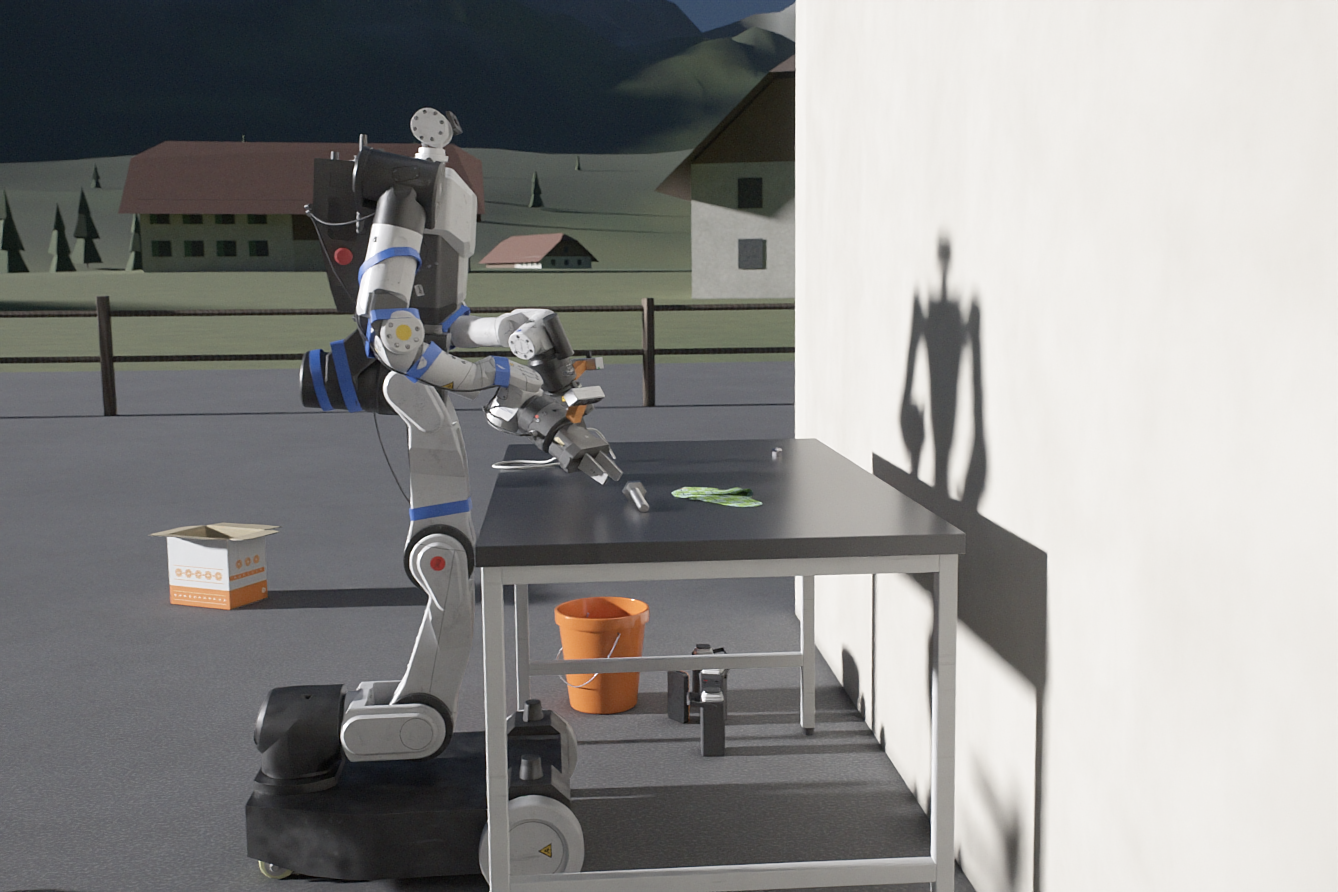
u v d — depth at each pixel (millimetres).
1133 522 1837
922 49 2891
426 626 2731
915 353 2994
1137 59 1799
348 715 2699
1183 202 1670
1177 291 1690
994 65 2402
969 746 2639
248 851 2655
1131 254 1827
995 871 2492
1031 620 2259
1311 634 1400
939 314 2791
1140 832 1839
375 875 2604
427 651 2737
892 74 3164
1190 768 1684
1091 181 1963
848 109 3674
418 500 2698
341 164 2559
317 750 2715
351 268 2584
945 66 2716
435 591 2676
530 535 2185
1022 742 2320
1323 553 1374
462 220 2579
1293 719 1440
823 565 2161
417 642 2733
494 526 2268
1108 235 1904
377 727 2699
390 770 2818
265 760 2737
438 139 2609
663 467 2945
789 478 2767
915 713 3062
